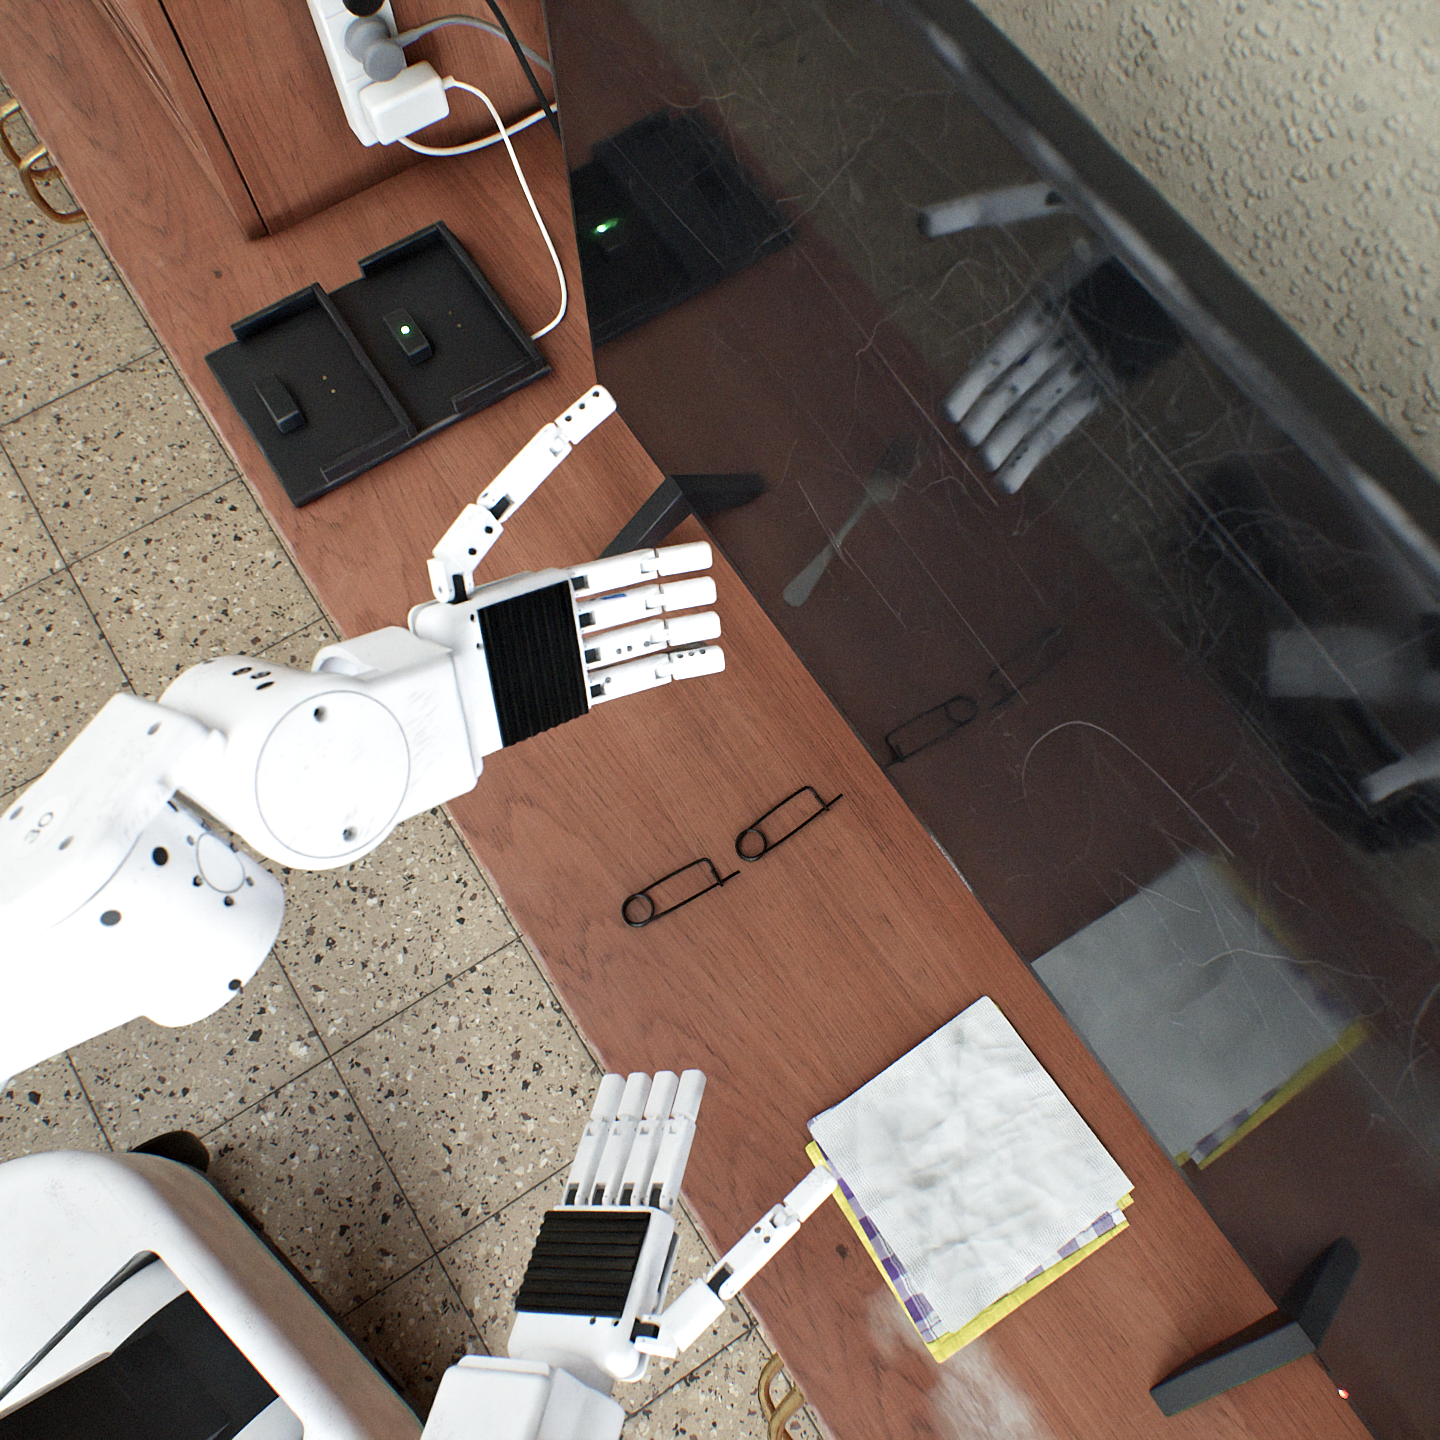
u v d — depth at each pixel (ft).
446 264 3.752
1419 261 1.896
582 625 2.214
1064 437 1.589
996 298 1.556
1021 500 1.767
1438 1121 1.687
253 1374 3.392
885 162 1.608
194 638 5.379
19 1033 1.705
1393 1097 1.756
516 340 3.624
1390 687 1.312
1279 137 1.996
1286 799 1.591
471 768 1.885
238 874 1.747
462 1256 4.544
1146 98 2.192
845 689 2.940
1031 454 1.679
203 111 3.380
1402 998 1.604
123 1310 3.371
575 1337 2.198
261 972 4.892
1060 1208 2.876
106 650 5.359
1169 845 1.937
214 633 5.388
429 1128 4.695
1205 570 1.482
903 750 2.810
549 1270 2.316
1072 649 1.871
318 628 5.397
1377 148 1.856
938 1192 2.887
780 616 3.080
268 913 1.772
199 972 1.694
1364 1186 1.982
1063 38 2.288
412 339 3.589
